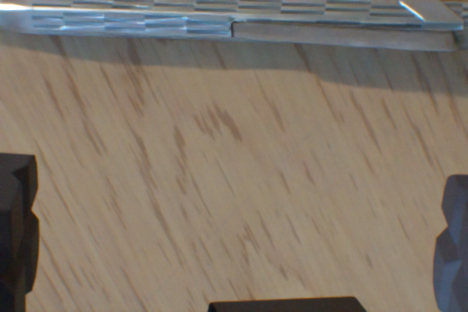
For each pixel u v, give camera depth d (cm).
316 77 21.1
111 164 23.2
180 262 23.9
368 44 19.2
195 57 21.5
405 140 21.3
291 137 21.8
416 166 21.5
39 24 21.0
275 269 23.4
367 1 19.6
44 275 25.0
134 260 24.2
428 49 19.0
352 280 23.1
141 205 23.5
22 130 23.3
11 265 12.4
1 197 11.9
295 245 23.0
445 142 21.1
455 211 12.9
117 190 23.4
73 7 20.7
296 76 21.2
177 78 21.8
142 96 22.2
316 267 23.2
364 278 23.0
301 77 21.2
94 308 25.1
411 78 20.6
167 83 21.9
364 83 20.9
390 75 20.7
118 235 24.0
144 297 24.6
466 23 19.0
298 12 19.8
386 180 21.8
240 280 23.8
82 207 23.9
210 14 20.1
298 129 21.7
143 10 20.4
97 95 22.4
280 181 22.4
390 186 21.8
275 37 19.7
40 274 25.0
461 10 19.2
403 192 21.8
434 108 20.8
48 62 22.3
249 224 23.1
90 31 20.8
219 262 23.7
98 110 22.6
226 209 23.0
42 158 23.5
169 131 22.4
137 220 23.7
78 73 22.3
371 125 21.3
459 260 13.0
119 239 24.0
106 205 23.7
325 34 19.4
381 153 21.5
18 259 12.7
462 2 19.3
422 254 22.4
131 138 22.7
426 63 20.4
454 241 13.0
